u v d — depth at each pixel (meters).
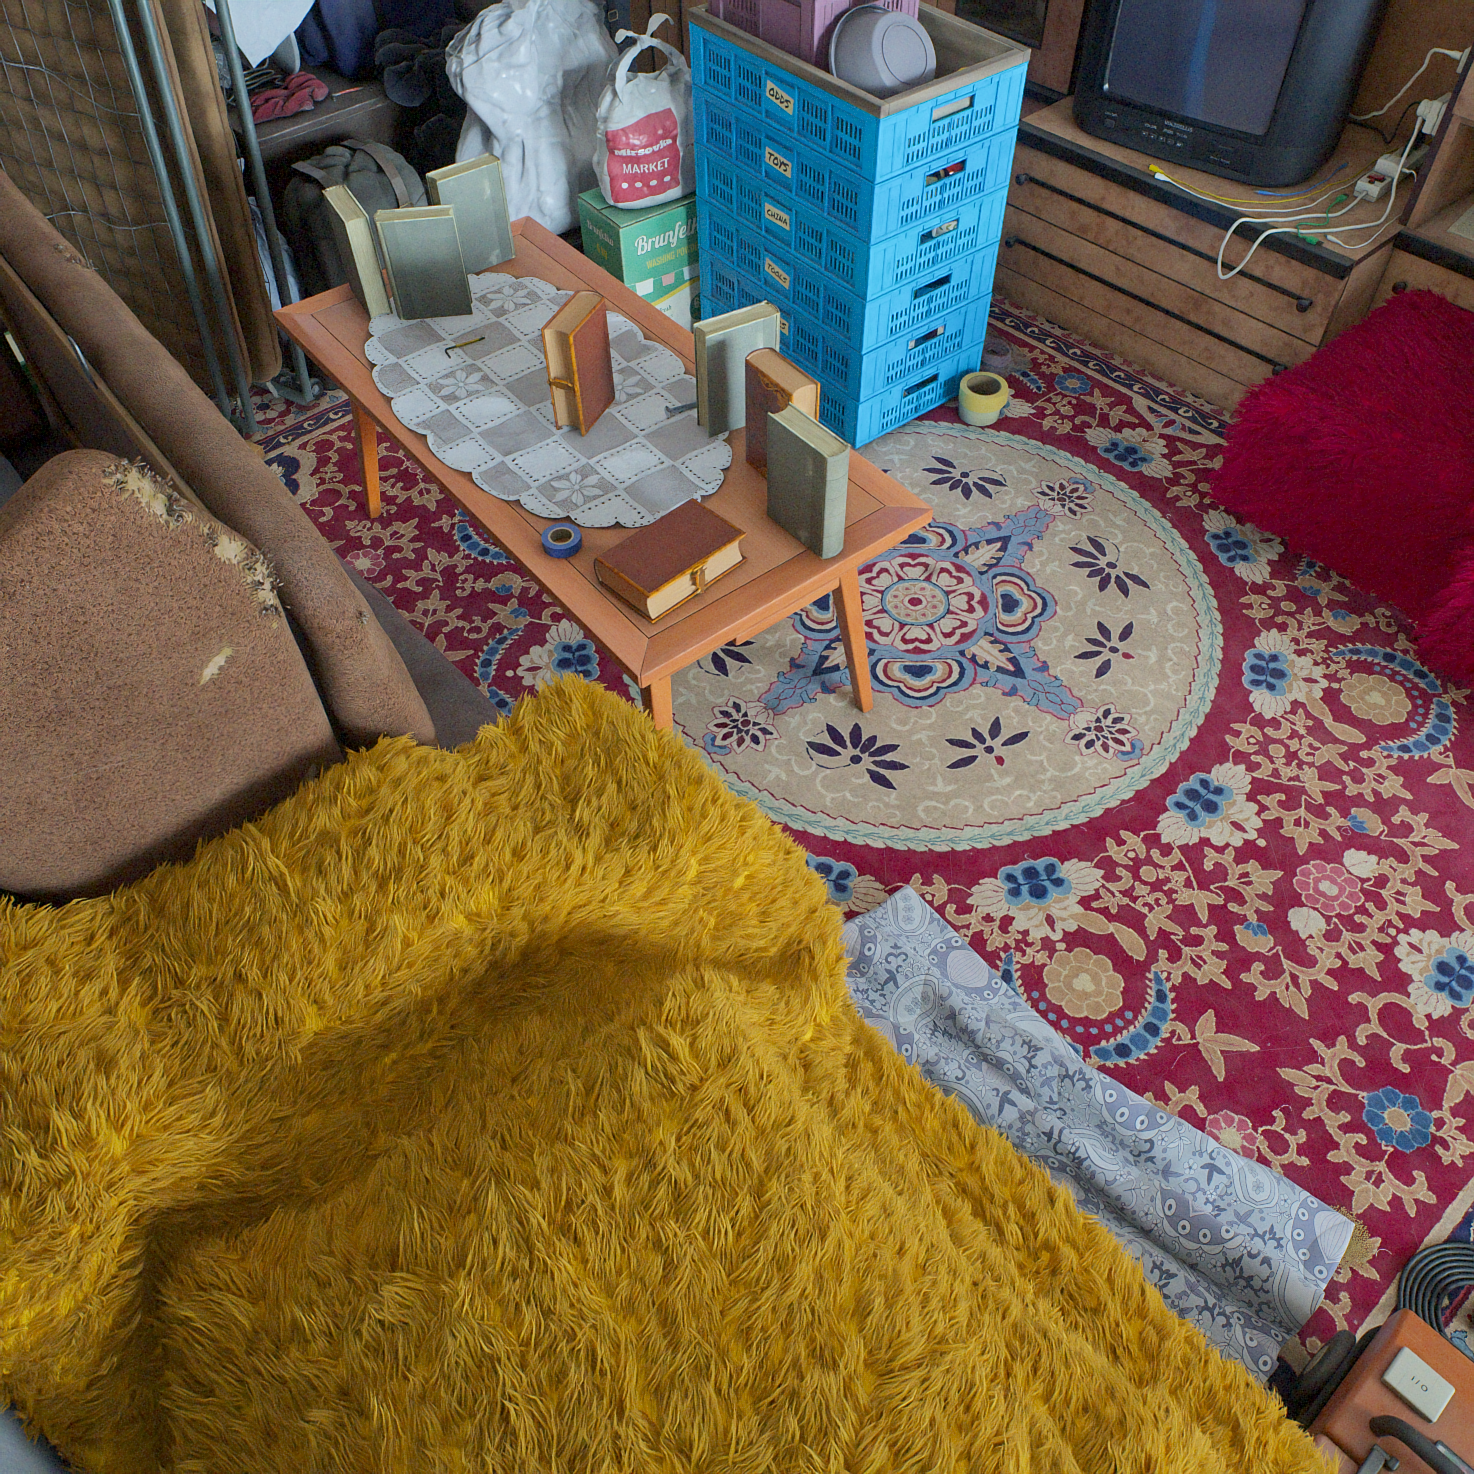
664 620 1.860
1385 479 2.340
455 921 1.259
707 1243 1.018
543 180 2.993
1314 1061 1.932
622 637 1.837
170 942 1.223
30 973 1.135
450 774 1.414
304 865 1.272
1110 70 2.839
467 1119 1.127
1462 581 2.256
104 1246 1.024
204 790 1.306
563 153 2.987
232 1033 1.170
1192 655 2.486
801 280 2.763
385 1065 1.230
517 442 2.140
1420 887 2.132
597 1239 1.003
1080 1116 1.835
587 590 1.902
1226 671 2.457
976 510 2.777
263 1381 0.981
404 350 2.323
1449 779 2.280
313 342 2.342
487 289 2.449
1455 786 2.269
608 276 2.479
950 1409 0.949
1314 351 2.745
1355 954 2.051
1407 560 2.396
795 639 2.528
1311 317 2.708
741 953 1.522
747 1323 0.968
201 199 2.590
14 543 1.040
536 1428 0.915
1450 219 2.689
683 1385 0.933
